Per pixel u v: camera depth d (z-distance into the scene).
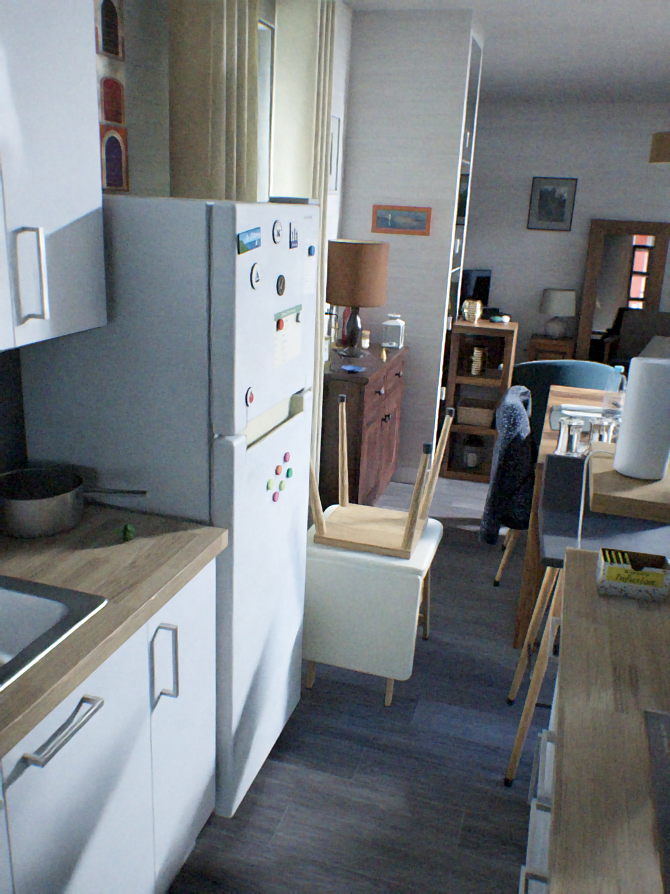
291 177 3.033
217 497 1.752
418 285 4.333
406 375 4.498
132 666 1.430
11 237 1.331
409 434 4.594
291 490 2.132
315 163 3.087
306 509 2.293
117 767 1.426
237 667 1.908
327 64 3.037
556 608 2.134
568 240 7.387
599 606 1.473
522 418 3.190
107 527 1.710
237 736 1.975
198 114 2.189
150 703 1.522
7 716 1.088
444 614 3.198
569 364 4.642
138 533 1.688
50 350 1.774
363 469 3.808
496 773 2.314
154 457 1.772
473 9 3.885
